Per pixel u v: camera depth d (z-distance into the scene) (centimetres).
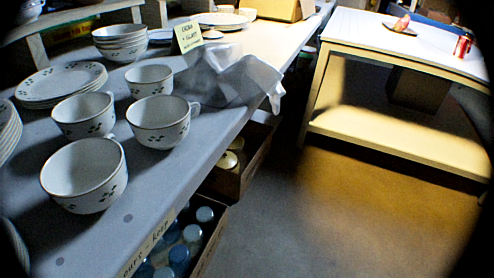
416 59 88.7
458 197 116.7
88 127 30.1
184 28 66.7
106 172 28.0
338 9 184.9
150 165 31.0
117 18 75.8
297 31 98.7
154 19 86.3
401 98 150.5
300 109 187.0
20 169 28.5
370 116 139.9
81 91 41.3
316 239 98.2
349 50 99.9
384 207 112.3
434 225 102.8
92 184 26.8
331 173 130.8
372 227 103.1
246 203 112.2
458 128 135.2
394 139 121.7
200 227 100.4
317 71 111.7
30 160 30.1
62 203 20.3
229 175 103.9
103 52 55.0
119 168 22.8
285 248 94.6
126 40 53.8
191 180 30.2
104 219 24.0
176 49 70.2
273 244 95.9
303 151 145.3
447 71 85.8
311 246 95.6
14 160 29.7
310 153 144.0
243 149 143.6
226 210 91.7
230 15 103.0
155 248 91.3
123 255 21.2
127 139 35.1
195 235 97.2
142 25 62.1
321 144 151.8
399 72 147.3
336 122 132.3
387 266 87.7
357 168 134.9
